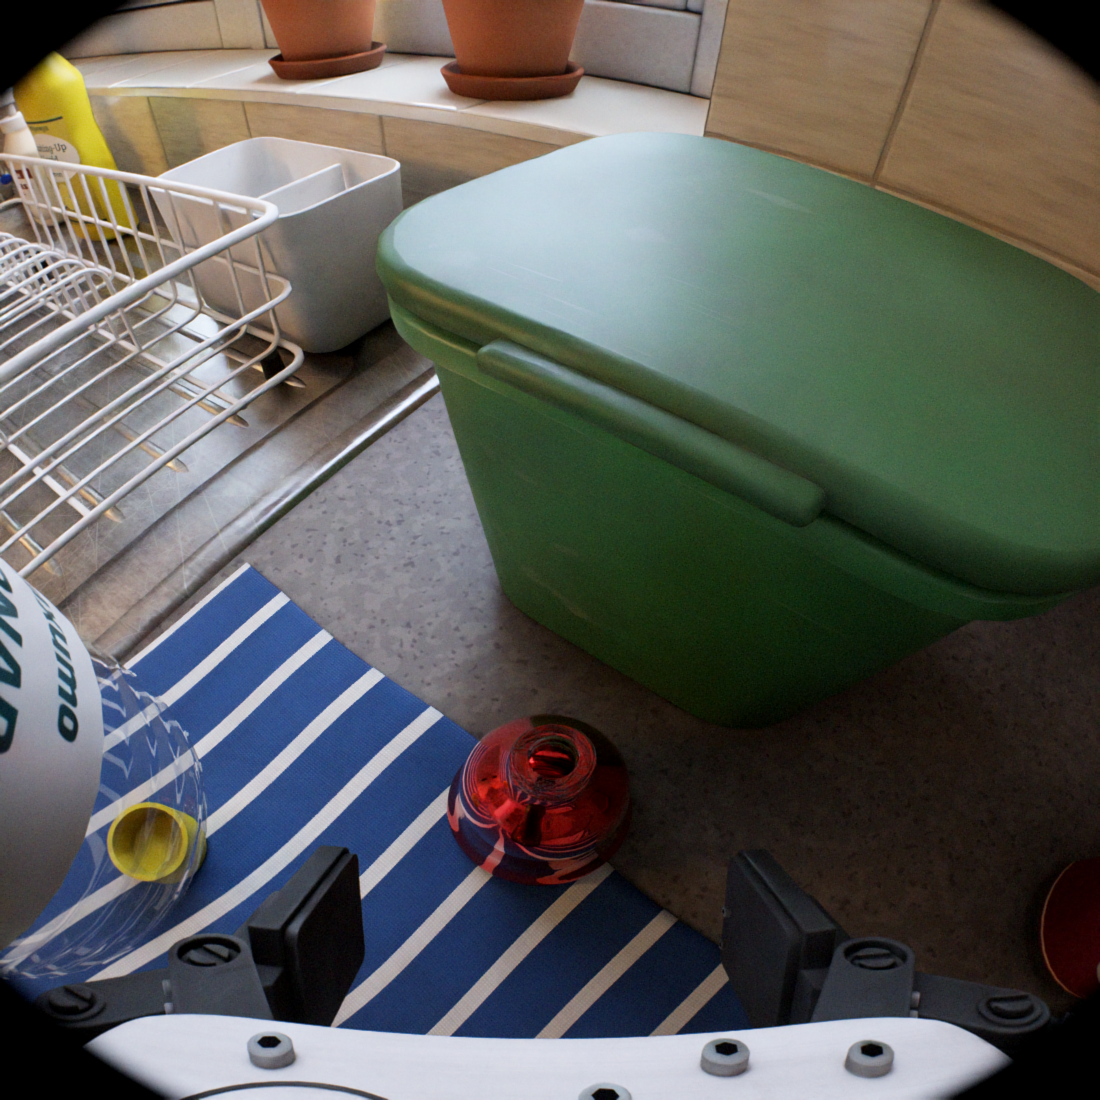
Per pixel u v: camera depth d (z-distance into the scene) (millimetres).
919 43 194
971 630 286
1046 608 108
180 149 488
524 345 122
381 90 352
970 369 121
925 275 145
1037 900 206
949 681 269
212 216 312
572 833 172
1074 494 101
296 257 314
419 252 137
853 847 225
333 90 356
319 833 221
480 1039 56
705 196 163
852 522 106
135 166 544
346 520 310
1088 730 253
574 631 258
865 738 253
